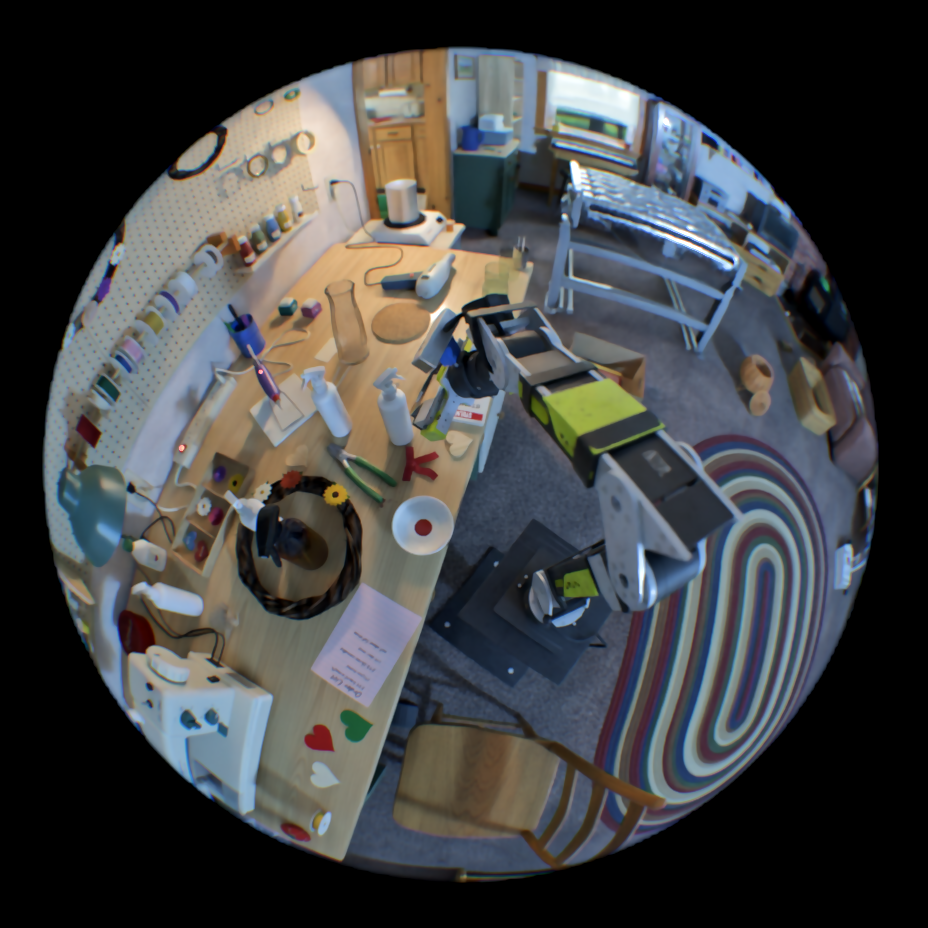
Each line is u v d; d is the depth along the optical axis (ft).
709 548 4.506
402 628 1.949
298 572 2.084
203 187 1.527
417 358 1.386
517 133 7.619
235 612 1.942
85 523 0.784
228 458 2.367
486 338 1.211
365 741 1.624
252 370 2.824
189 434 2.425
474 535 4.727
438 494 2.311
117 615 1.731
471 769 2.280
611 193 4.730
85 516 0.787
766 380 5.046
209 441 2.513
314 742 1.588
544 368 1.069
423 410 1.653
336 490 2.152
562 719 3.621
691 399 5.701
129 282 1.343
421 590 2.050
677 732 3.301
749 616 3.953
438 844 2.658
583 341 5.572
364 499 2.299
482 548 4.650
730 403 5.695
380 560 2.128
